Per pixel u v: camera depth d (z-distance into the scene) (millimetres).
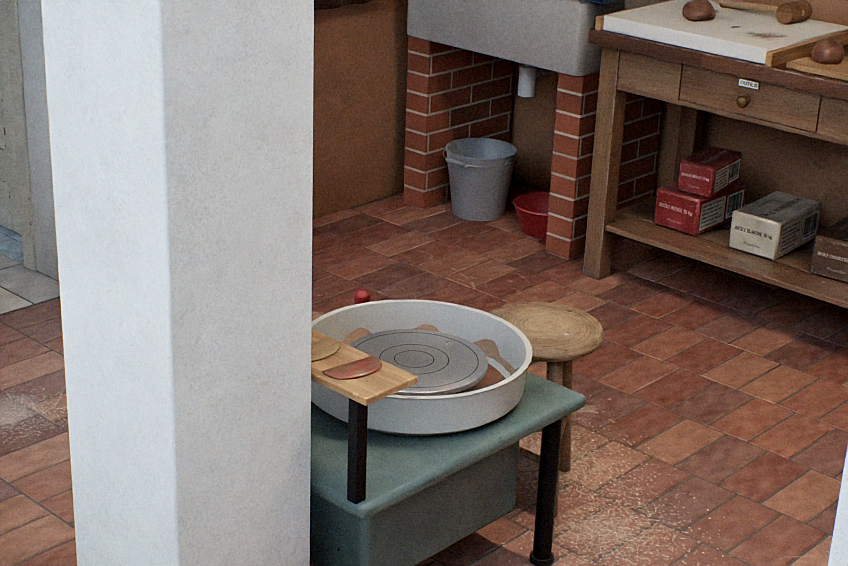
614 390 3898
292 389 2469
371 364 2559
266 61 2212
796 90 3976
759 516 3323
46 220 4419
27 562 3046
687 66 4196
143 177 2168
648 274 4691
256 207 2285
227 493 2424
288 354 2436
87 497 2533
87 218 2303
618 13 4355
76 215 2323
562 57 4550
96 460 2479
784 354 4153
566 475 3464
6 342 4040
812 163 4634
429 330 3070
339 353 2608
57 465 3422
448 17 4837
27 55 4254
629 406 3813
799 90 3969
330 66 4914
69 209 2333
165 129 2107
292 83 2265
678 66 4217
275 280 2363
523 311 3309
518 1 4614
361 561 2737
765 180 4768
